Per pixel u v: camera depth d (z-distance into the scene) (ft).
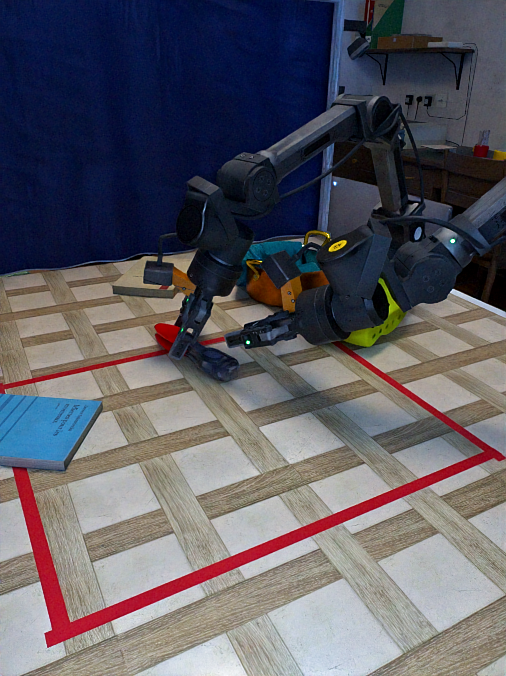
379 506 1.900
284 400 2.496
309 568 1.658
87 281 3.796
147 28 3.678
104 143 3.829
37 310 3.333
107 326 3.153
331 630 1.475
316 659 1.402
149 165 4.070
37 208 3.788
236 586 1.594
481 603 1.561
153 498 1.910
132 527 1.788
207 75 4.020
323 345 3.003
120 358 2.814
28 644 1.418
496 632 1.481
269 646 1.430
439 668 1.387
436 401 2.519
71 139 3.748
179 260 4.062
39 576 1.607
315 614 1.518
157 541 1.738
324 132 2.750
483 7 10.454
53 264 3.977
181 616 1.502
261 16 4.011
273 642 1.441
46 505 1.867
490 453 2.180
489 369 2.804
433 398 2.541
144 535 1.759
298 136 2.728
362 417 2.388
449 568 1.670
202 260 2.616
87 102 3.686
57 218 3.862
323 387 2.606
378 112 2.901
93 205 3.985
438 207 6.642
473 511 1.890
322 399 2.511
